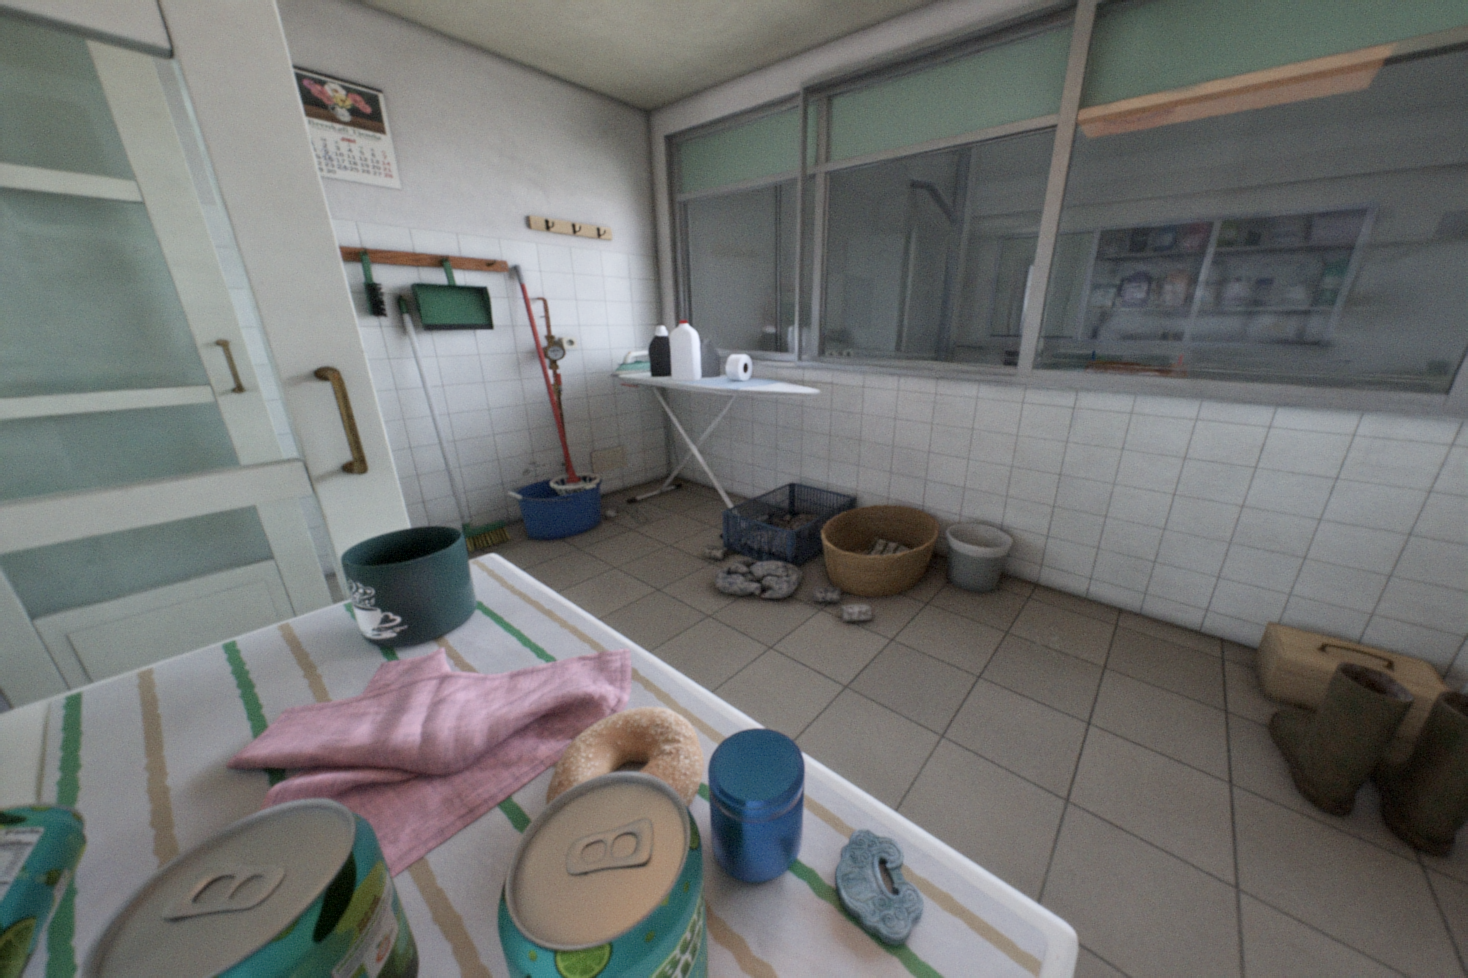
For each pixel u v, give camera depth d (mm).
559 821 186
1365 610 1291
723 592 1723
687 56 1884
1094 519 1631
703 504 2535
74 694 361
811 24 1673
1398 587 1244
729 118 2160
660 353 2229
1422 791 885
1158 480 1497
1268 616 1416
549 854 175
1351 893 829
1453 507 1157
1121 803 980
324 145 1575
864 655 1406
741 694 1257
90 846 258
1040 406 1647
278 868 169
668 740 302
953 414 1835
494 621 451
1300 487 1309
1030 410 1669
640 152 2411
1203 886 837
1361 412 1196
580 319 2356
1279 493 1337
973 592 1735
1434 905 812
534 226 2096
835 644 1453
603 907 159
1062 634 1507
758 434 2471
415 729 310
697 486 2805
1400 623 1257
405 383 1880
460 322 1928
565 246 2230
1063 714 1201
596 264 2359
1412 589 1230
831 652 1418
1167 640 1482
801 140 1905
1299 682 1209
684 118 2273
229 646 414
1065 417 1610
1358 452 1229
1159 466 1487
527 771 301
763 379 2196
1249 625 1448
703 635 1489
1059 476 1665
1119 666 1369
